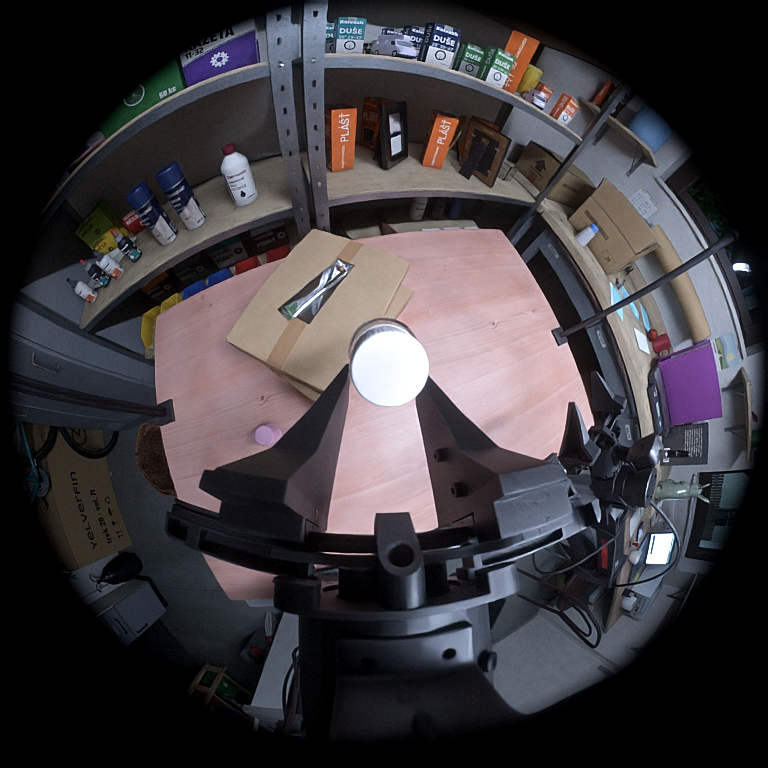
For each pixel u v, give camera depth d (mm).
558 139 520
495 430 499
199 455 387
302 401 455
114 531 546
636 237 371
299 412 449
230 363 448
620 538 183
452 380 512
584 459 194
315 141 273
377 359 82
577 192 586
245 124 315
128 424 804
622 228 411
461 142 560
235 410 427
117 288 301
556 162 486
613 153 351
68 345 206
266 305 338
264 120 334
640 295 283
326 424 77
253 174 444
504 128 522
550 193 616
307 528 55
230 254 711
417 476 451
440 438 86
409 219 945
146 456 793
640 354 519
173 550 773
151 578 606
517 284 626
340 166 458
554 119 221
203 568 796
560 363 581
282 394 452
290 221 834
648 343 563
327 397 89
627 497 158
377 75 278
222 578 311
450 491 71
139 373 581
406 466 453
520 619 933
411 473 451
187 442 387
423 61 137
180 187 247
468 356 533
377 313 364
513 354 556
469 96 371
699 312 274
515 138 574
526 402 529
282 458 57
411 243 597
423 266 580
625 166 343
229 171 291
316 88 156
